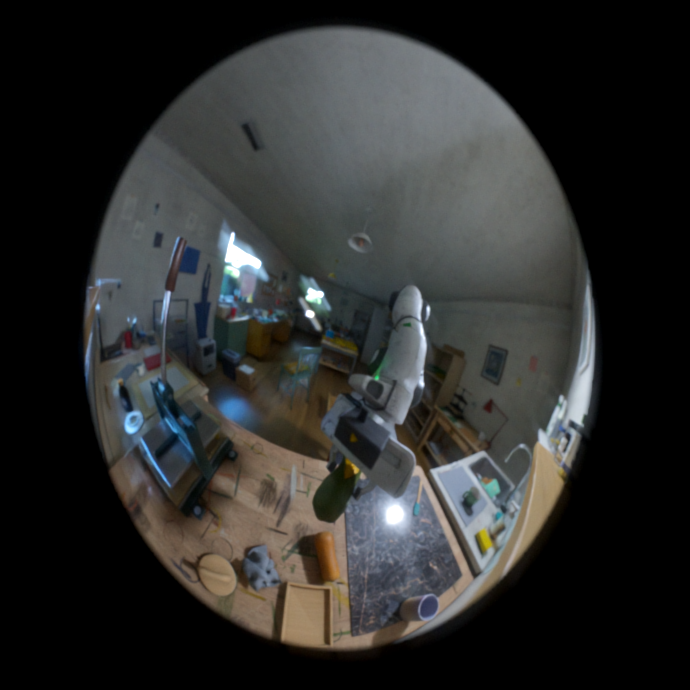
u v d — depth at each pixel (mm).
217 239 1228
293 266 4717
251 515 165
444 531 147
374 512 275
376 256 2149
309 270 5067
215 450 242
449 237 900
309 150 585
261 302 3214
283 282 4280
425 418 1834
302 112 263
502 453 471
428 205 737
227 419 395
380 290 4186
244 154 501
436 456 1239
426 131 216
